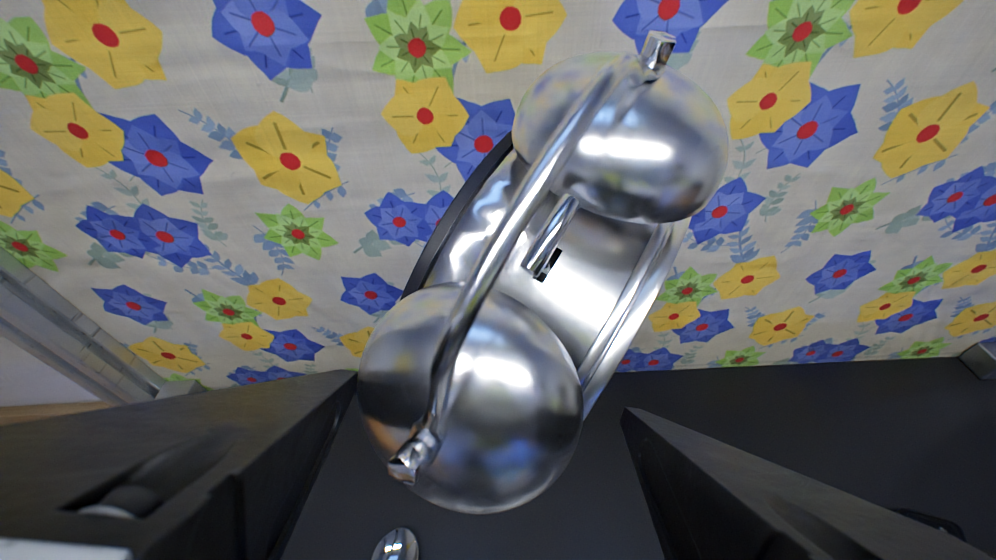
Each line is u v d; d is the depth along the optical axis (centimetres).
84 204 32.9
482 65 26.5
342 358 50.2
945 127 30.9
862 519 5.9
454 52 25.9
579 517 42.7
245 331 45.6
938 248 40.3
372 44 25.4
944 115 30.2
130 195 32.5
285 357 49.6
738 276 42.1
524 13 24.5
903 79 28.2
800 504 6.1
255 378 52.8
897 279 43.4
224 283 40.0
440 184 32.8
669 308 45.5
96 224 34.4
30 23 23.9
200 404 6.3
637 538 41.2
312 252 37.6
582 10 24.5
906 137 31.4
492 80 27.2
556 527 42.1
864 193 35.1
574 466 46.4
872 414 49.8
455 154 31.0
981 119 30.6
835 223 37.4
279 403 6.9
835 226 37.7
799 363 55.2
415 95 27.7
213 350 48.0
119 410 5.7
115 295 40.7
